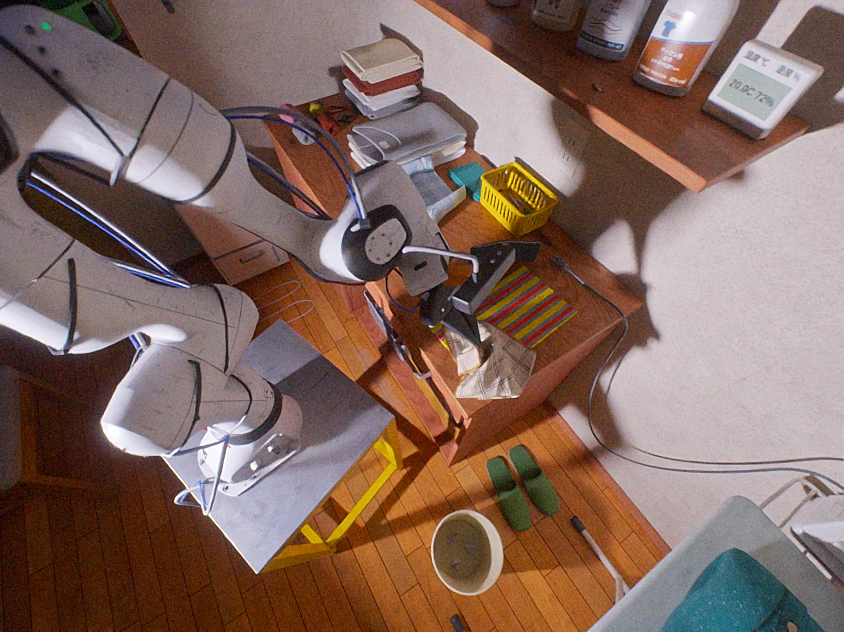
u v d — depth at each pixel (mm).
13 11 273
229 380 603
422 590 1234
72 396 1372
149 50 1232
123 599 1212
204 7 1226
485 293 522
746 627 519
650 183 737
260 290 1858
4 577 1239
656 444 1076
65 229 1268
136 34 1187
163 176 342
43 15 282
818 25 462
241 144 394
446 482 1406
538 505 1344
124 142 315
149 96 315
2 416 1067
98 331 399
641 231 803
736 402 795
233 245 1651
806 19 468
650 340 919
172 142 329
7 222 343
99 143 312
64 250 381
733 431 834
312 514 746
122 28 1157
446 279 531
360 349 1693
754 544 643
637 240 822
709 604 550
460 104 1135
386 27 1290
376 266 483
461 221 1012
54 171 1335
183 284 548
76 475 1405
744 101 471
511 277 908
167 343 477
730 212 640
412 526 1329
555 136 884
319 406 831
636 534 1325
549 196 951
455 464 1440
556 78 559
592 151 817
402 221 499
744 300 686
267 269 1867
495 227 1001
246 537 699
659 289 831
